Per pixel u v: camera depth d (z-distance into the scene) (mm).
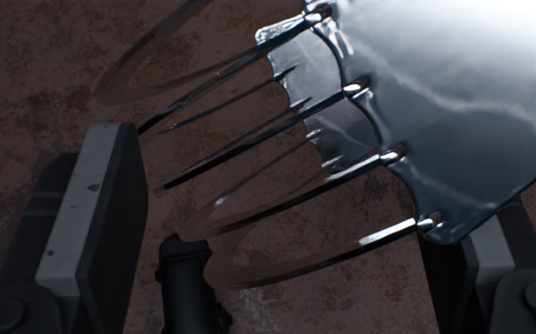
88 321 94
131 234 114
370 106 93
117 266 104
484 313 91
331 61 215
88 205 98
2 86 410
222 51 434
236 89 423
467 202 95
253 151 404
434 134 94
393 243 385
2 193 380
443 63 93
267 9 452
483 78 94
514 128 95
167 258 332
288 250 378
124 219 109
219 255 160
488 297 93
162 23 101
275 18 450
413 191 94
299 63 214
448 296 103
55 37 428
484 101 95
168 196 387
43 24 432
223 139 406
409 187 94
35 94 409
